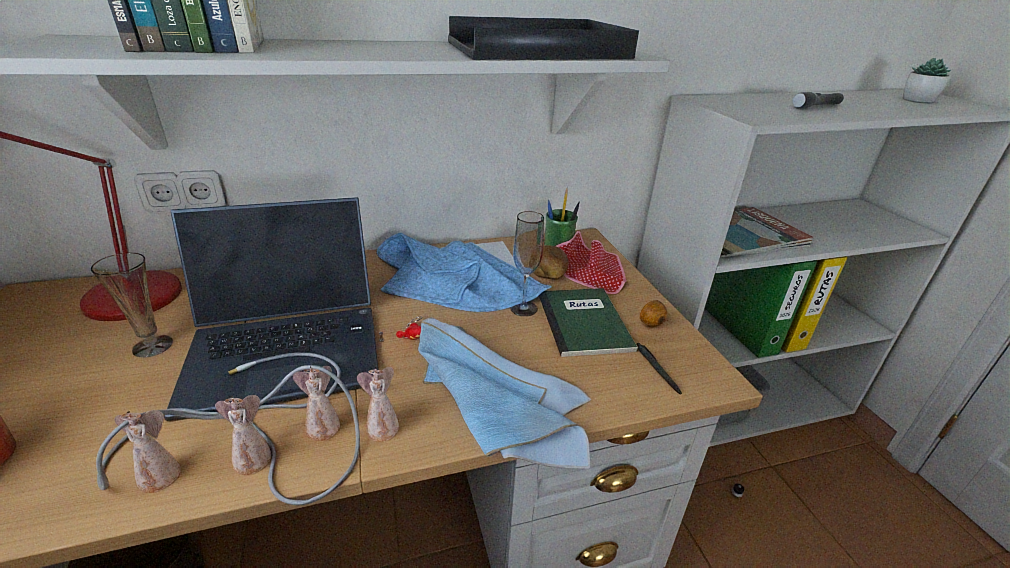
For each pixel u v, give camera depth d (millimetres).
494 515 1115
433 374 881
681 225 1314
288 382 838
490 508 1152
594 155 1328
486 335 991
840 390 1817
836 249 1335
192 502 666
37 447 731
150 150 1034
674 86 1293
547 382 863
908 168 1512
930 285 1545
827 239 1385
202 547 1355
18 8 873
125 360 890
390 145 1164
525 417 798
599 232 1409
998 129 1298
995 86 1342
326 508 1462
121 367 875
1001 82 1330
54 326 962
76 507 655
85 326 966
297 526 1413
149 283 1062
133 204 1076
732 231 1363
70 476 693
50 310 1004
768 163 1483
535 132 1249
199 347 904
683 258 1321
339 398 833
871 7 1340
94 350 909
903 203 1537
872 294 1661
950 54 1431
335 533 1400
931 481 1613
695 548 1407
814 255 1306
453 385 835
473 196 1289
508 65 894
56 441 740
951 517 1532
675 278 1366
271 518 1430
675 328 1038
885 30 1388
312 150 1122
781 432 1781
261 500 672
